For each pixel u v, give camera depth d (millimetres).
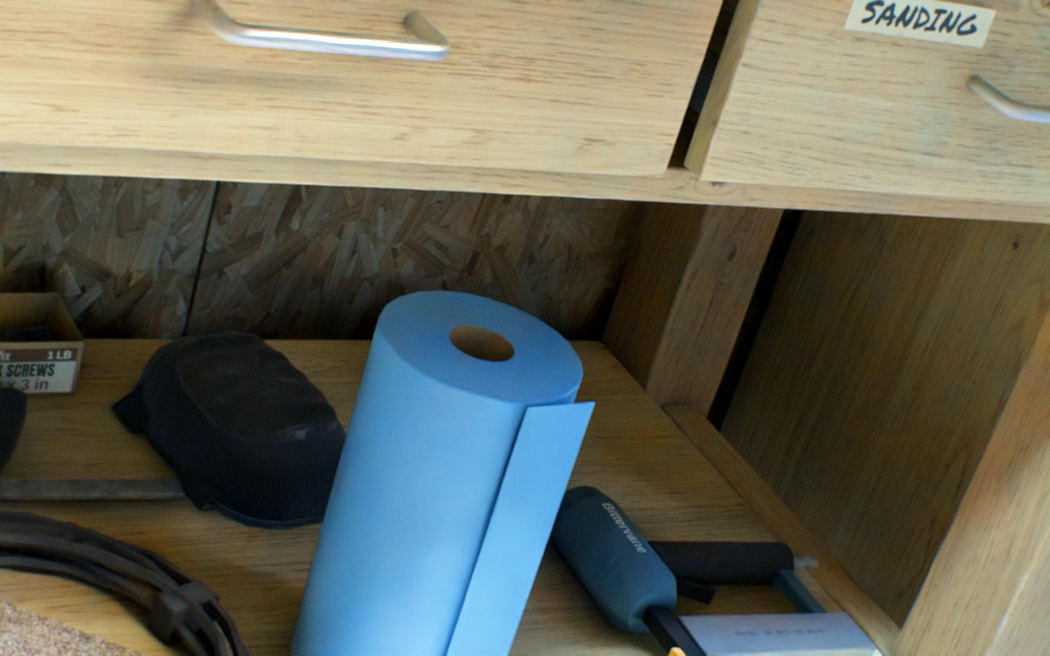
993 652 1336
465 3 814
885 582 1729
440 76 828
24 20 721
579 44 854
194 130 784
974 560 1350
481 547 1127
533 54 845
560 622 1351
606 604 1345
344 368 1591
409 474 1102
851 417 1776
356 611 1151
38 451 1348
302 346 1604
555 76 857
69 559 1219
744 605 1440
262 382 1395
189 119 780
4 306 1440
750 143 934
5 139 744
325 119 812
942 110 986
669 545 1406
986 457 1342
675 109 900
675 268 1681
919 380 1696
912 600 1697
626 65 873
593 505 1399
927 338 1688
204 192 1551
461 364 1099
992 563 1334
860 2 918
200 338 1426
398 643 1150
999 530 1329
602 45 860
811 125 947
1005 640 1335
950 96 984
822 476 1811
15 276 1507
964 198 1061
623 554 1354
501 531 1123
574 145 883
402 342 1103
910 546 1701
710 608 1423
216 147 793
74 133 758
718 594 1443
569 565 1405
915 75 963
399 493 1109
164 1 746
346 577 1150
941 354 1671
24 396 1361
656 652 1351
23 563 1210
